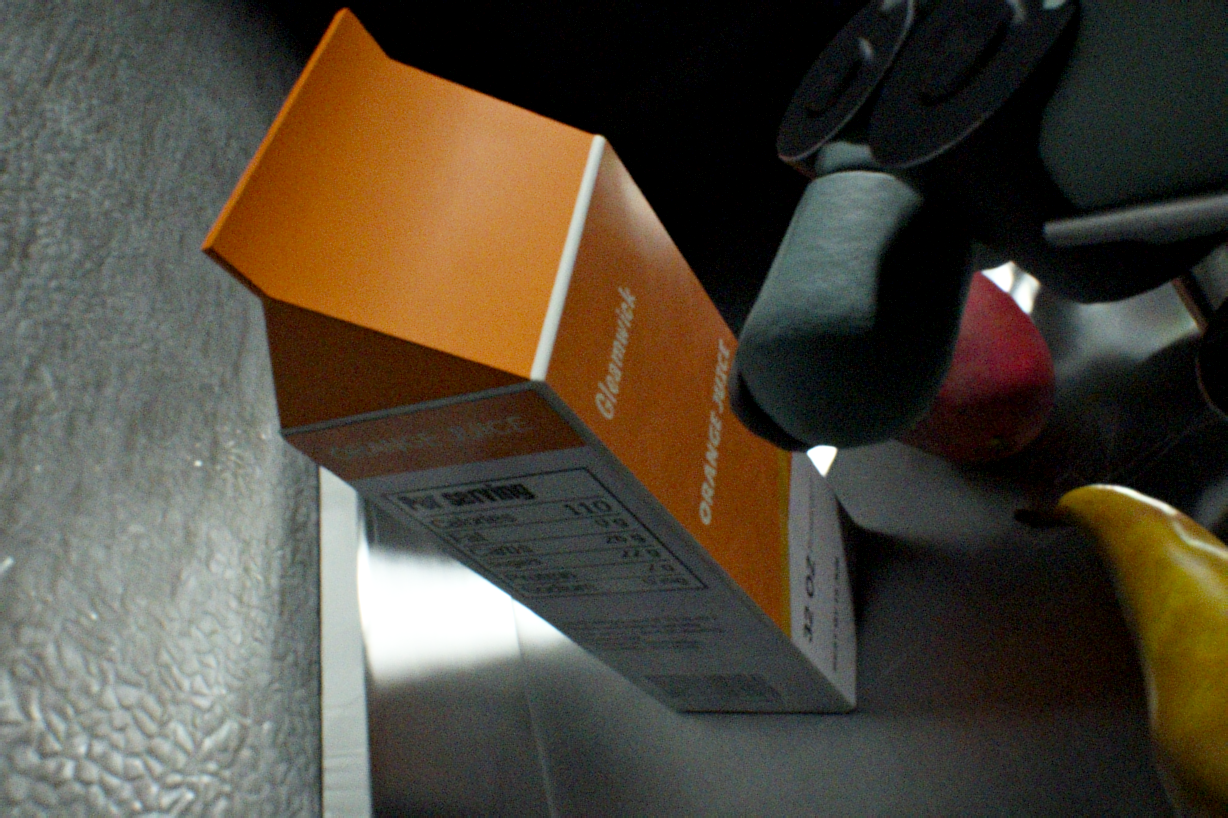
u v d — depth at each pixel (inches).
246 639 11.00
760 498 9.76
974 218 2.21
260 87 21.45
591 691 13.68
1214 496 11.07
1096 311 13.32
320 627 12.43
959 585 11.94
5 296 10.47
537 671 14.37
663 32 81.40
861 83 2.68
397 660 11.37
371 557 12.13
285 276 6.09
